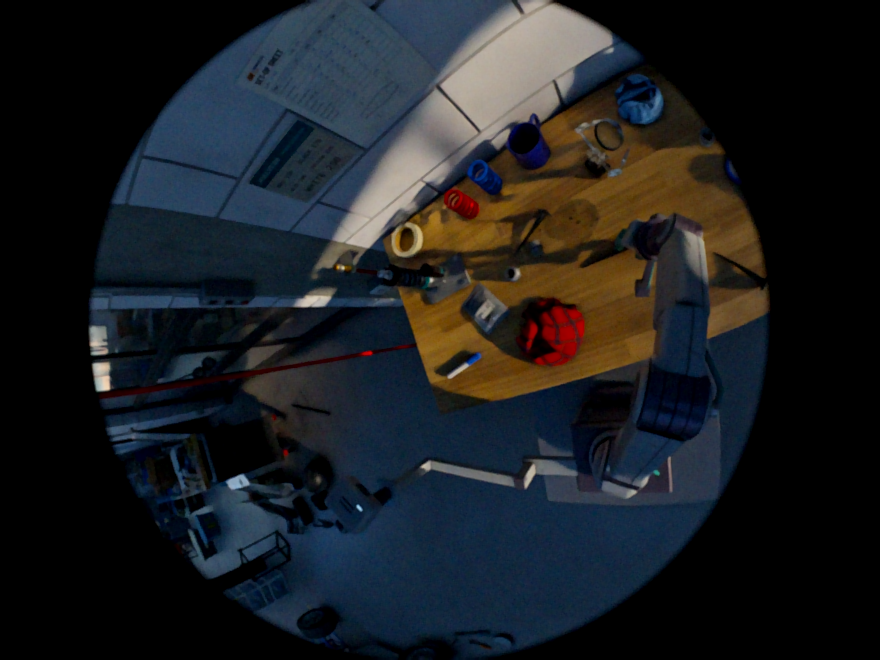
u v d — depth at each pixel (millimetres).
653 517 1290
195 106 393
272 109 464
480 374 835
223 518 4773
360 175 709
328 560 2879
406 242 965
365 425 2417
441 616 2064
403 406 2177
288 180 638
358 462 2491
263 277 1029
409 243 958
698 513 1159
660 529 1264
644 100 567
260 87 415
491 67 522
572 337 671
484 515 1832
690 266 289
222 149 497
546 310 697
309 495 2974
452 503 1968
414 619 2231
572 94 645
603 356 658
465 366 844
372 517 515
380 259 1223
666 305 286
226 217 671
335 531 2758
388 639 2453
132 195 483
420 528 2138
